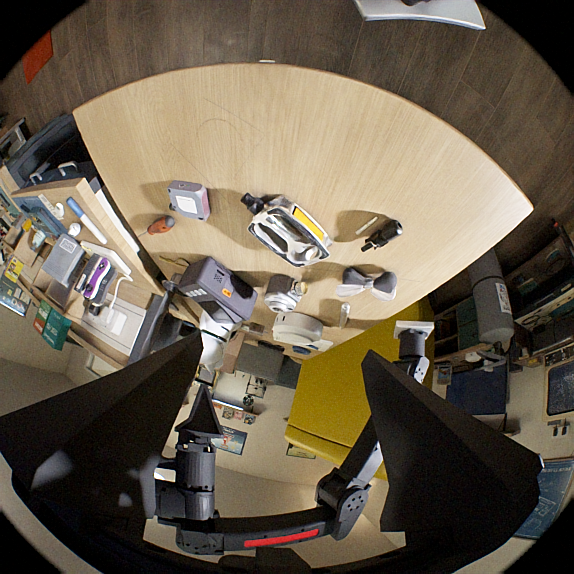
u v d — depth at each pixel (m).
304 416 1.150
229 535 0.143
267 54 0.384
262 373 1.530
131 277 0.506
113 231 0.308
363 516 1.424
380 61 0.317
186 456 0.196
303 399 1.229
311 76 0.089
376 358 0.074
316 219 0.228
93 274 0.351
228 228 0.282
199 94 0.111
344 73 0.409
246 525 0.171
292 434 1.142
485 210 0.126
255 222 0.225
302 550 0.825
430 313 1.201
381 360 0.072
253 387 3.024
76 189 0.184
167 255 0.408
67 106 0.381
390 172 0.146
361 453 0.267
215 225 0.282
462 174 0.112
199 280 0.336
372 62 0.332
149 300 0.590
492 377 0.861
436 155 0.111
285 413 2.905
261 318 0.628
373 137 0.123
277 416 2.873
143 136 0.150
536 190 0.340
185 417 2.674
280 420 2.851
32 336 1.622
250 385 3.031
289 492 2.063
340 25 0.222
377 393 0.068
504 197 0.101
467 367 1.276
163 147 0.166
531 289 0.670
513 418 0.590
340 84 0.090
